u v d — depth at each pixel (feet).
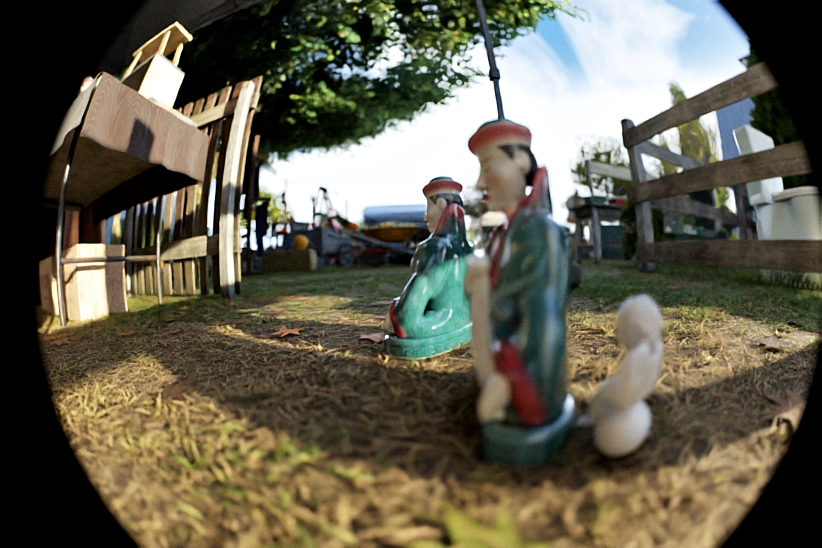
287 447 0.596
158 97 2.158
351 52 14.698
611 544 0.236
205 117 3.515
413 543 0.323
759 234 2.495
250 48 8.250
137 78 1.806
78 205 2.225
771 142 1.784
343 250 21.459
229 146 3.460
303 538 0.296
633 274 5.589
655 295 2.500
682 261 4.422
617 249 23.003
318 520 0.372
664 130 4.235
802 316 0.619
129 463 0.262
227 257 3.559
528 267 0.712
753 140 2.003
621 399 0.471
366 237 15.039
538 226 0.723
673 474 0.325
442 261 1.501
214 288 3.817
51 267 1.105
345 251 21.638
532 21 14.393
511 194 0.875
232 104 3.555
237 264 3.834
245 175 12.780
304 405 0.861
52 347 0.481
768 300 1.303
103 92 0.702
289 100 15.863
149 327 1.605
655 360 0.504
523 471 0.532
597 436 0.527
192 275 3.769
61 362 0.427
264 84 11.248
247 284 6.595
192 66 7.206
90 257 1.349
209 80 9.147
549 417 0.590
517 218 0.819
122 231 17.873
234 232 3.705
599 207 12.165
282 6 6.928
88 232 2.786
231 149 3.467
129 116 1.214
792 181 2.460
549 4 11.417
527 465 0.543
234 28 6.677
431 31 13.865
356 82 16.675
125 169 2.359
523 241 0.718
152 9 1.695
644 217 5.730
